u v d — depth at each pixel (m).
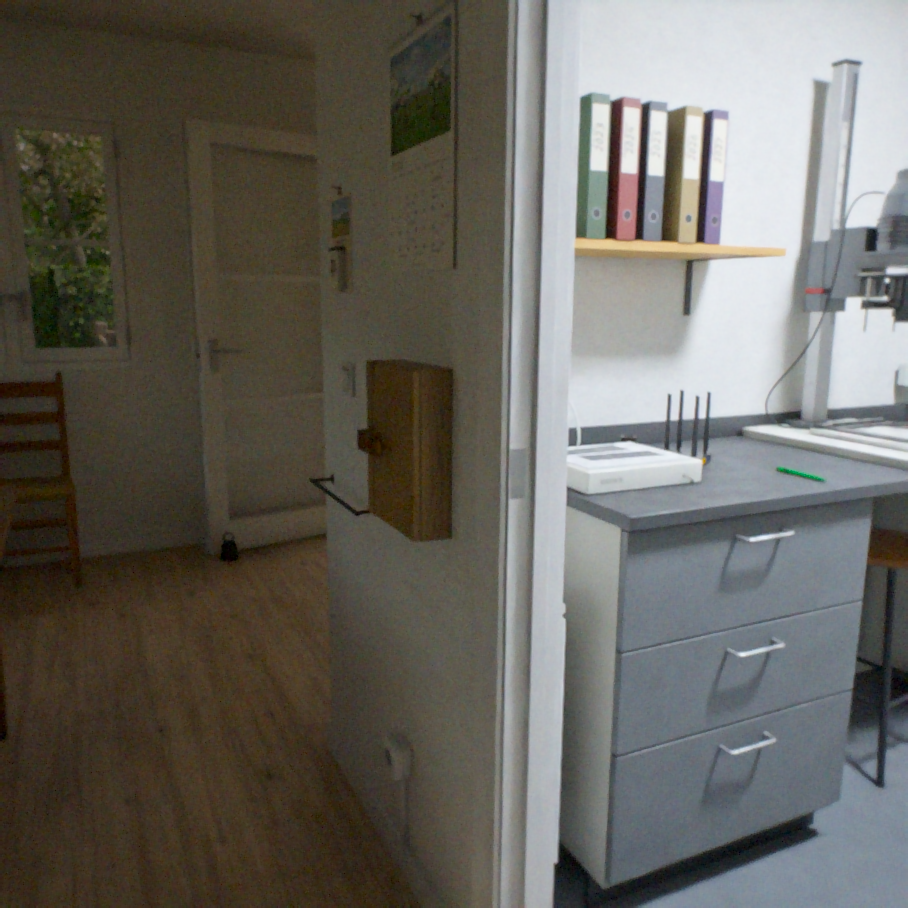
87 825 1.980
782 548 1.672
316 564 3.950
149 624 3.209
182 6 3.349
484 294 1.242
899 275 2.007
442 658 1.535
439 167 1.367
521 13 1.115
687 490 1.660
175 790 2.123
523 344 1.209
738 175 2.202
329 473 2.140
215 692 2.655
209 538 4.062
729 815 1.749
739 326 2.300
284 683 2.719
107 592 3.558
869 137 2.387
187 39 3.772
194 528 4.257
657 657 1.574
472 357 1.322
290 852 1.886
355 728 2.103
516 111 1.138
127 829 1.965
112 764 2.240
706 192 1.847
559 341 1.236
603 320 2.096
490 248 1.213
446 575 1.487
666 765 1.638
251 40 3.782
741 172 2.205
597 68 1.958
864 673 2.808
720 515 1.549
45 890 1.761
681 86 2.072
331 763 2.250
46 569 3.857
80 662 2.869
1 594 3.527
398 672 1.767
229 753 2.297
